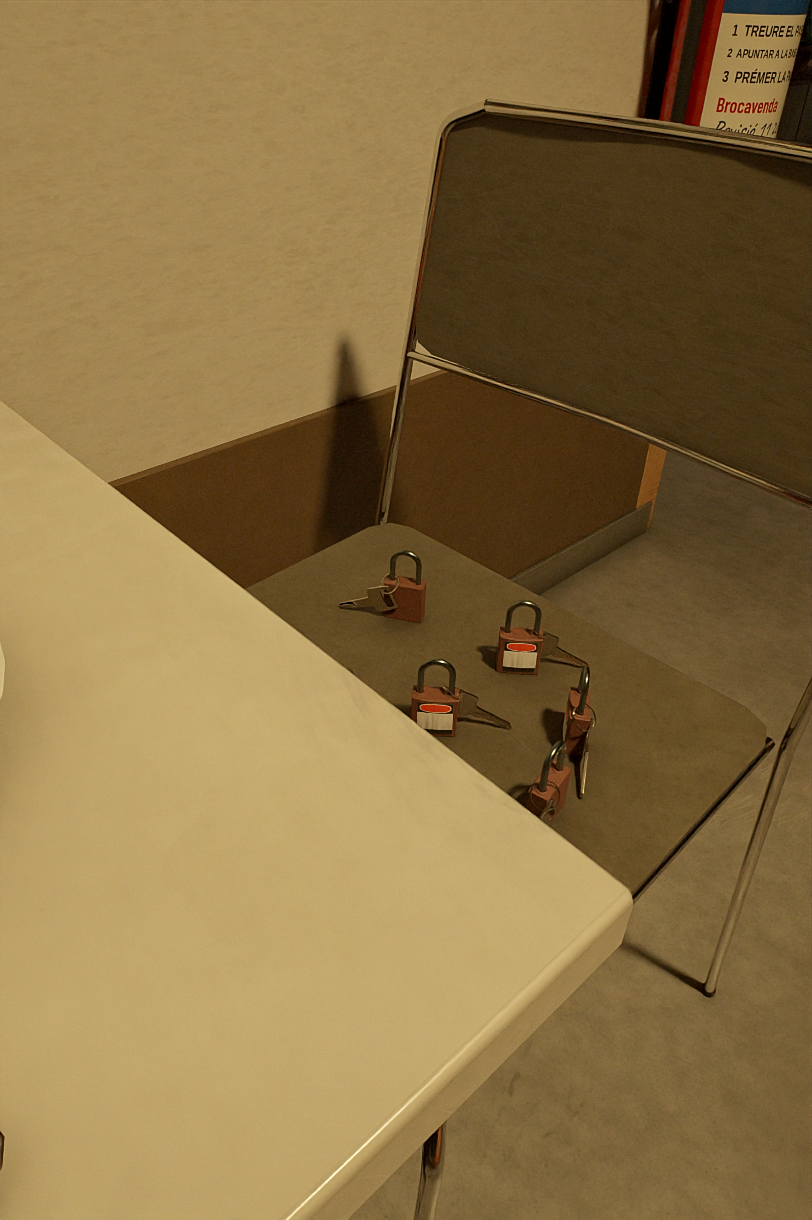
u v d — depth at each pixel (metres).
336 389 1.030
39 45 0.663
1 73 0.655
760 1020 0.945
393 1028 0.176
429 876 0.205
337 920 0.195
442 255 0.765
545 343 0.729
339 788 0.226
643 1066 0.903
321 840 0.213
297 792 0.225
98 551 0.311
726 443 0.645
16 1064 0.169
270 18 0.773
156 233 0.793
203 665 0.263
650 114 1.180
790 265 0.586
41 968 0.185
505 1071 0.895
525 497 1.394
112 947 0.189
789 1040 0.928
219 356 0.899
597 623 1.500
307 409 1.013
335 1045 0.173
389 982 0.184
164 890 0.201
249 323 0.905
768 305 0.602
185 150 0.776
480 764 0.626
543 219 0.701
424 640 0.736
